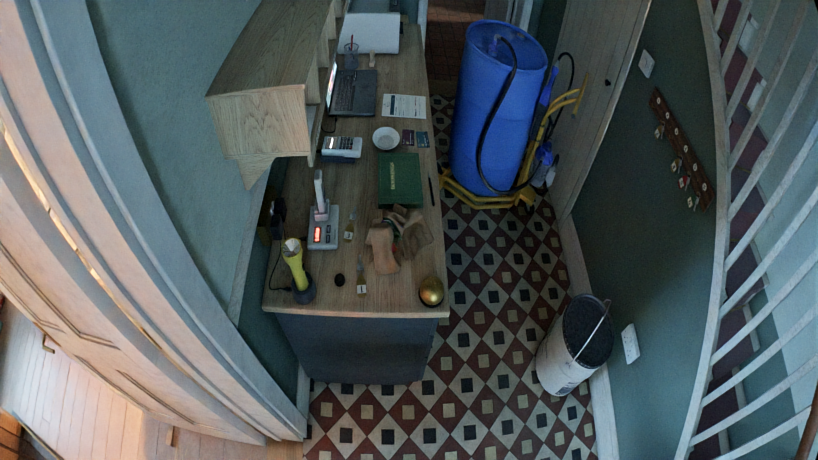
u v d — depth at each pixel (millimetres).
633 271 1375
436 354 1784
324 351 1345
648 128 1220
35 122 203
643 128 1261
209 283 691
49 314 499
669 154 1079
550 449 1506
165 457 1315
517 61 1606
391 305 1078
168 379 732
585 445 1497
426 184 1334
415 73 1724
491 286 2001
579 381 1483
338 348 1319
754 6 754
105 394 1392
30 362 1275
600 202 1706
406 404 1643
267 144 743
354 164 1370
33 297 436
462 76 1840
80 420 1238
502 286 2003
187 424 1278
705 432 724
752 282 594
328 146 1347
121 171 349
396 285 1113
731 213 713
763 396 467
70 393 1302
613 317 1533
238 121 690
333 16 980
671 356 1022
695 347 873
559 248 2160
